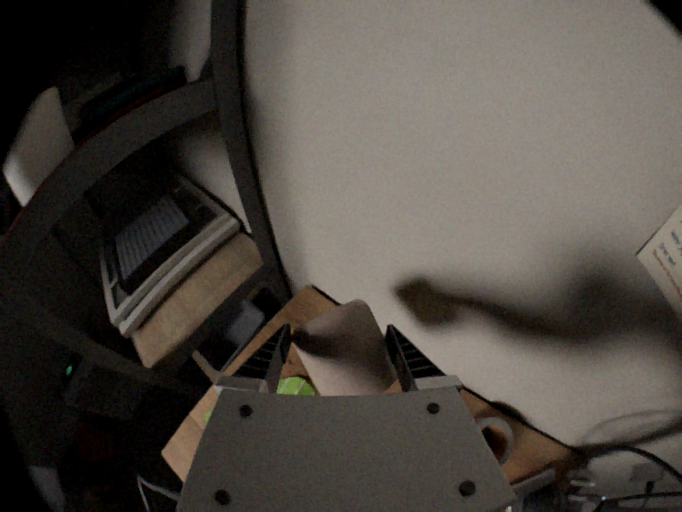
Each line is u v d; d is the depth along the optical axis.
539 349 0.224
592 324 0.155
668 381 0.100
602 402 0.199
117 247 0.291
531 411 0.333
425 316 0.317
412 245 0.236
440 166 0.156
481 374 0.342
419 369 0.140
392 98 0.130
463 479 0.061
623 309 0.122
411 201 0.196
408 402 0.099
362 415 0.090
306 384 0.357
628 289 0.111
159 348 0.303
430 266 0.242
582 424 0.261
